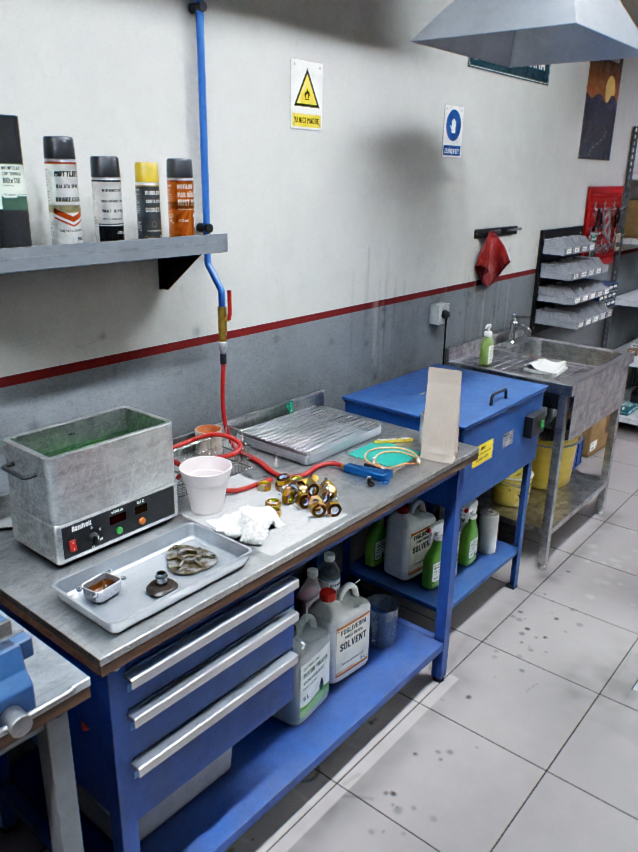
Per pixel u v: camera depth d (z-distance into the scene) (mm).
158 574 1464
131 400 2006
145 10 1775
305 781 2125
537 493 3600
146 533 1707
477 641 2777
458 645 2751
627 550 3475
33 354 1749
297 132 2273
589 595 3096
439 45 2335
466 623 2887
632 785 2131
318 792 2088
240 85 2056
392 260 2831
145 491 1673
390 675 2321
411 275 2960
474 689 2517
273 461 2145
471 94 3005
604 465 3744
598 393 3271
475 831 1973
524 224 3661
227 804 1837
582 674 2603
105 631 1343
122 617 1384
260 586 1629
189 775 1576
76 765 1566
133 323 1954
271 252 2302
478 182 3211
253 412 2387
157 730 1465
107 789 1493
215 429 2207
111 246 1620
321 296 2544
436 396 2131
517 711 2417
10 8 1533
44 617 1381
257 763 1966
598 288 4141
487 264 3316
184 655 1438
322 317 2574
